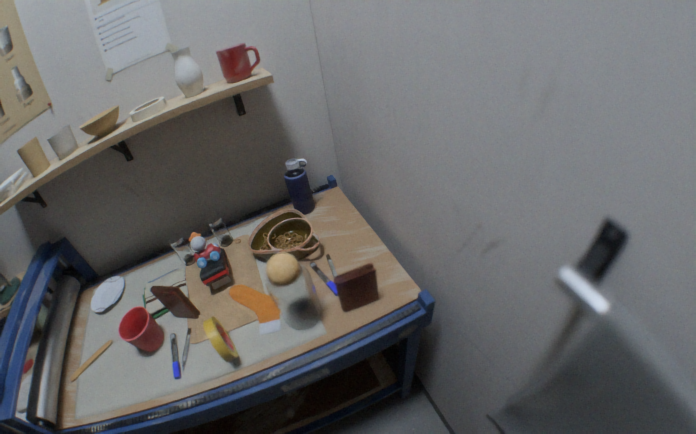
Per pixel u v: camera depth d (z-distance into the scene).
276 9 0.694
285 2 0.691
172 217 0.927
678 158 0.141
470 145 0.404
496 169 0.373
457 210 0.502
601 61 0.177
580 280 0.215
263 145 0.937
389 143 0.650
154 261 0.895
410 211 0.686
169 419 0.493
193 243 0.765
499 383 0.548
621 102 0.177
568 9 0.180
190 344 0.641
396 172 0.676
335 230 0.902
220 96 0.630
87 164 0.677
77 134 0.614
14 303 0.474
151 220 0.892
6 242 0.603
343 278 0.605
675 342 0.166
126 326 0.605
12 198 0.455
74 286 0.752
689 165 0.132
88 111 0.600
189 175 0.875
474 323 0.579
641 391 0.145
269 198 1.069
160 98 0.628
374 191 0.862
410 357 0.824
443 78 0.395
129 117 0.672
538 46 0.232
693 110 0.114
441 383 0.927
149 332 0.591
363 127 0.751
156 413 0.491
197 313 0.700
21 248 0.652
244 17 0.671
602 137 0.210
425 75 0.430
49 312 0.608
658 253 0.181
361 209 1.056
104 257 0.867
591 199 0.246
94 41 0.505
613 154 0.205
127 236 0.876
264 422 0.966
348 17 0.566
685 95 0.116
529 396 0.310
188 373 0.579
